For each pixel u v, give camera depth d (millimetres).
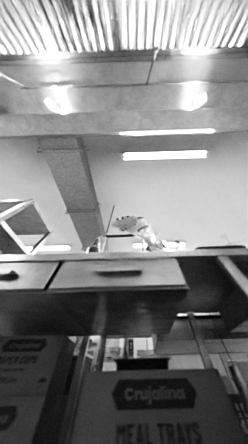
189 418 432
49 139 1750
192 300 863
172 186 2581
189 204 2838
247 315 700
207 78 1387
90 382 498
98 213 2665
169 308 587
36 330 758
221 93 1459
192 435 407
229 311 839
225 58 1303
